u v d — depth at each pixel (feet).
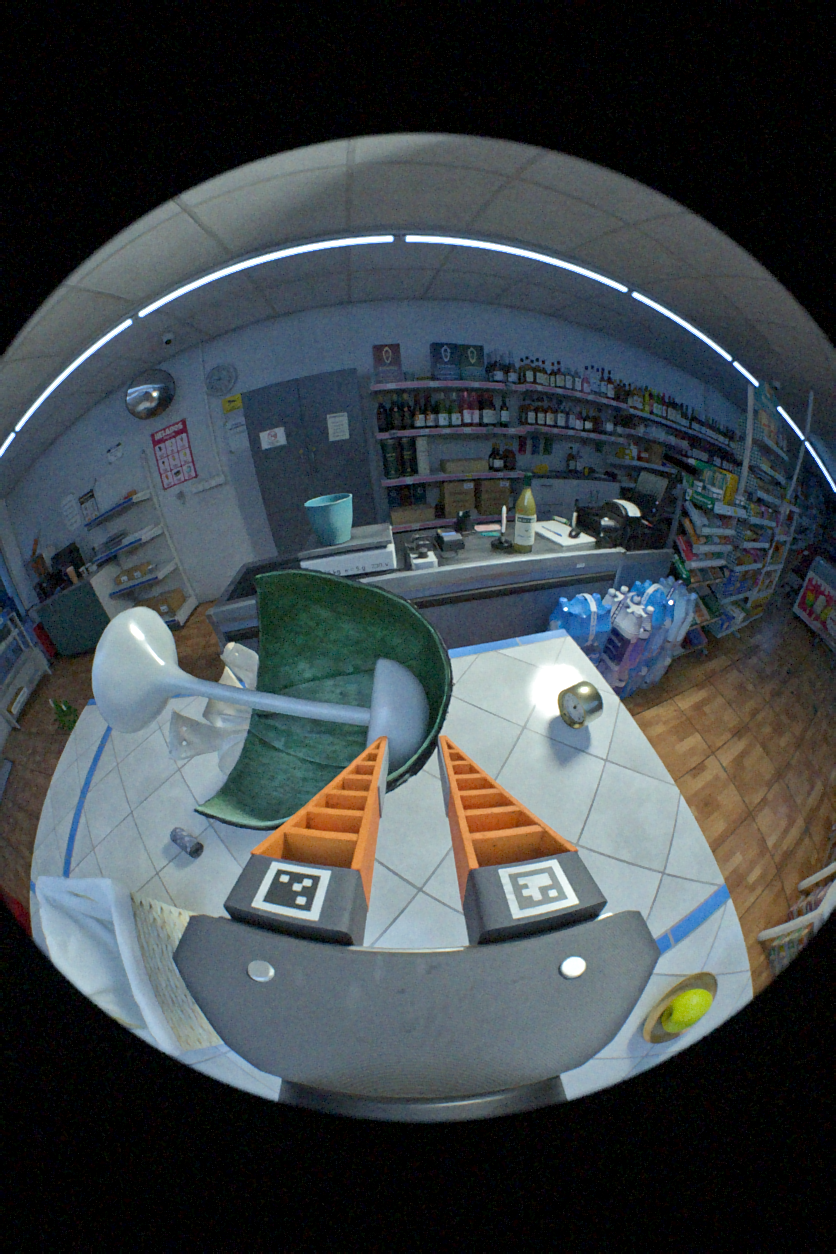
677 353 4.882
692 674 4.931
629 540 3.982
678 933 0.537
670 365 6.045
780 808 1.948
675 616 3.867
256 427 5.681
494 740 1.727
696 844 0.906
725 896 0.555
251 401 5.235
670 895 0.743
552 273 2.882
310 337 5.130
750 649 5.118
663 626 3.808
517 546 3.969
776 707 3.549
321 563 3.416
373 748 0.504
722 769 3.120
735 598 4.731
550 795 1.394
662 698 4.625
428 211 1.269
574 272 2.593
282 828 0.264
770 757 2.805
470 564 3.561
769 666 4.491
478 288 4.200
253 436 5.798
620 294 2.865
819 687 3.254
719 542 3.818
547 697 1.946
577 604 3.964
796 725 2.950
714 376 5.072
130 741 1.681
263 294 3.127
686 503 3.753
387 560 3.522
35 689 5.380
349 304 4.692
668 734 3.994
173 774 1.511
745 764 2.981
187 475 6.525
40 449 3.043
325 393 5.594
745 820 2.224
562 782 1.443
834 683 2.993
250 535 8.203
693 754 3.547
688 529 3.871
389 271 3.312
